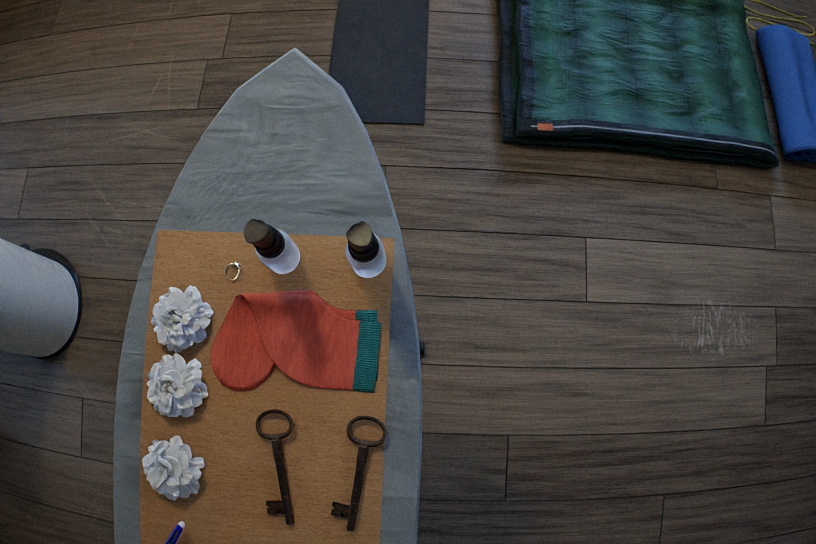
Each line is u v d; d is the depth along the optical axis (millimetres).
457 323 1560
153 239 694
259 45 1739
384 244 688
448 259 1595
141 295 680
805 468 1450
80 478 1474
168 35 1758
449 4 1761
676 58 1671
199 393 643
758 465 1460
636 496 1476
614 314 1559
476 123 1674
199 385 649
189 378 638
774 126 1676
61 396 1523
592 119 1590
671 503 1448
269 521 625
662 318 1555
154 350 665
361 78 1701
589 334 1550
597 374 1527
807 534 1404
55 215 1637
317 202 700
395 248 688
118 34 1767
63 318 1479
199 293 666
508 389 1524
